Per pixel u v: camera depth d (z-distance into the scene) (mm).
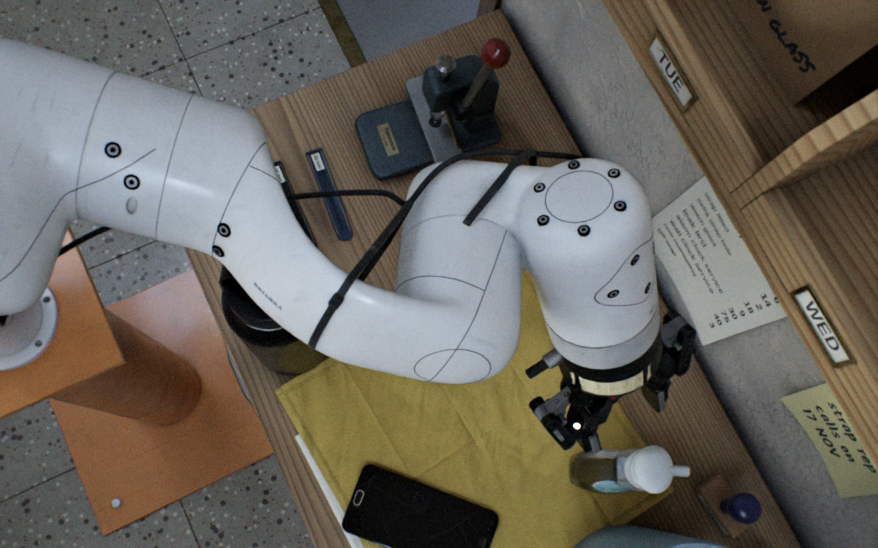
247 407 1719
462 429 856
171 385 1479
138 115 404
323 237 898
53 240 402
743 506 789
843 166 501
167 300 1762
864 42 458
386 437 849
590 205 430
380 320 408
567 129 950
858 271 485
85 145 395
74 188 403
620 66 796
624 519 845
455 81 813
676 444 869
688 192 773
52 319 964
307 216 902
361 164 921
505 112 949
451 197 460
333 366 863
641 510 849
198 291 1772
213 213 415
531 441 858
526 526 837
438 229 449
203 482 1677
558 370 879
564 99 949
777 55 506
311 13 1966
